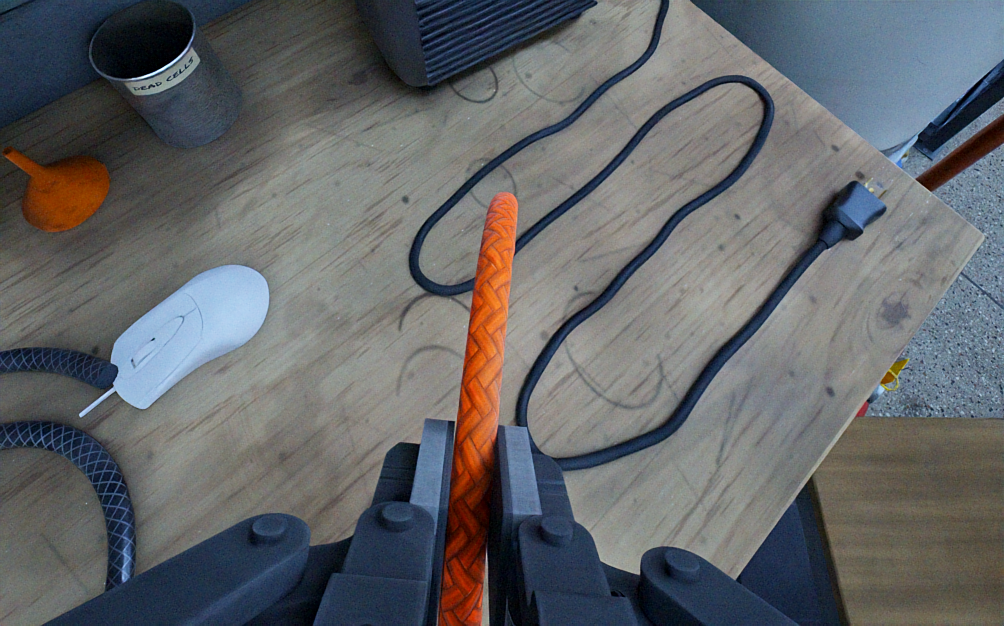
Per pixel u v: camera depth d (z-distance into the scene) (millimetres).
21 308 439
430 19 454
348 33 595
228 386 412
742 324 440
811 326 440
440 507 103
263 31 595
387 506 98
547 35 597
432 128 533
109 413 401
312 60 575
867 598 443
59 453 379
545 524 97
